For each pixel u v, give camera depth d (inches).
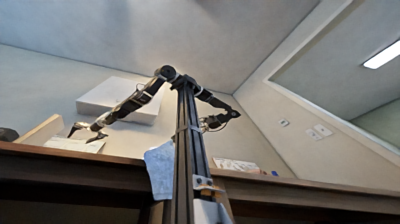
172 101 66.28
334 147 37.24
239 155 44.79
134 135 41.03
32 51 77.06
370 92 92.42
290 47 64.28
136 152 36.00
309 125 44.82
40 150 13.99
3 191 21.22
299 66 80.29
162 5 61.08
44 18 66.09
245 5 60.24
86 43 74.15
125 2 60.68
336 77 84.87
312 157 40.91
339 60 77.00
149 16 64.26
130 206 23.58
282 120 53.70
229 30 67.58
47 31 70.30
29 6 62.76
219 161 38.86
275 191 18.08
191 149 11.41
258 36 69.19
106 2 60.87
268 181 17.95
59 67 68.02
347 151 34.71
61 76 60.80
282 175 41.77
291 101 53.74
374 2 58.25
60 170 13.90
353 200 20.06
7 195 20.94
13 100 41.24
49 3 61.72
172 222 7.84
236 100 89.41
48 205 22.76
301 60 77.62
